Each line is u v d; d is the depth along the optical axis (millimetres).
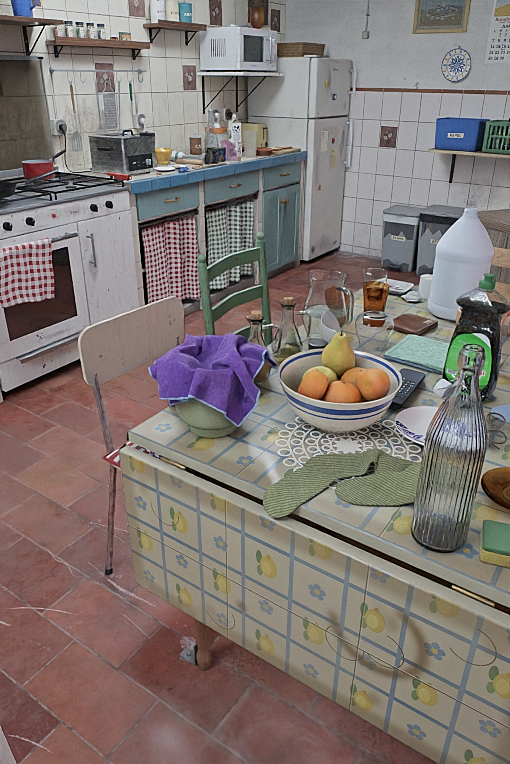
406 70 4322
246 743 1351
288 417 1201
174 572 1196
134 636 1610
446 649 855
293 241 4582
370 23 4338
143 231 3259
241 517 1007
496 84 4029
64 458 2357
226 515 1028
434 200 4568
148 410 2699
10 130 3031
